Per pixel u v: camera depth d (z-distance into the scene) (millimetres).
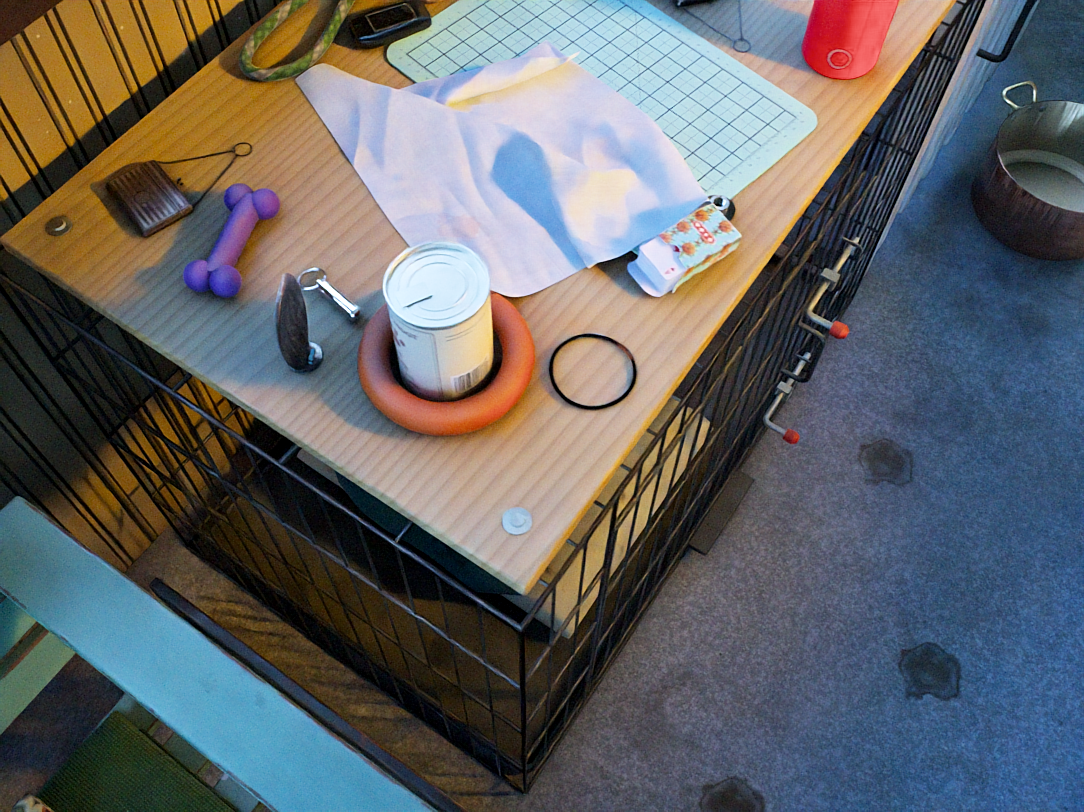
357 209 928
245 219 894
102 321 1164
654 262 868
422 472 798
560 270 892
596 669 1355
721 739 1344
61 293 1092
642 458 825
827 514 1500
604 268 894
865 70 999
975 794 1309
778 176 945
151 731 960
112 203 932
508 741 1332
